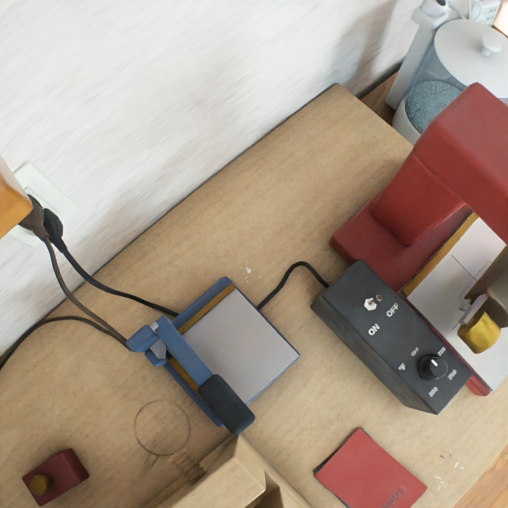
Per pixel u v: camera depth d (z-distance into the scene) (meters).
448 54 0.507
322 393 0.517
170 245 0.579
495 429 0.492
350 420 0.505
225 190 0.602
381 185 0.601
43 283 0.486
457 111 0.323
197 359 0.409
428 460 0.485
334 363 0.528
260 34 0.410
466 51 0.505
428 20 0.524
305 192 0.599
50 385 0.522
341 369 0.525
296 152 0.619
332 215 0.588
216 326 0.509
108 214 0.482
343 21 0.508
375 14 0.553
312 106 0.644
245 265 0.569
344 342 0.521
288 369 0.527
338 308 0.440
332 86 0.657
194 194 0.601
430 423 0.500
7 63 0.230
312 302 0.552
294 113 0.649
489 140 0.314
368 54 0.663
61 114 0.305
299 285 0.559
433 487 0.473
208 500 0.359
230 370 0.494
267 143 0.624
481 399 0.506
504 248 0.467
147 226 0.588
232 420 0.367
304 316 0.547
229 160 0.616
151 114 0.394
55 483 0.450
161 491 0.481
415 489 0.468
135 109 0.370
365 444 0.490
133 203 0.507
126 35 0.288
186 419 0.509
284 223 0.586
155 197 0.538
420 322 0.433
